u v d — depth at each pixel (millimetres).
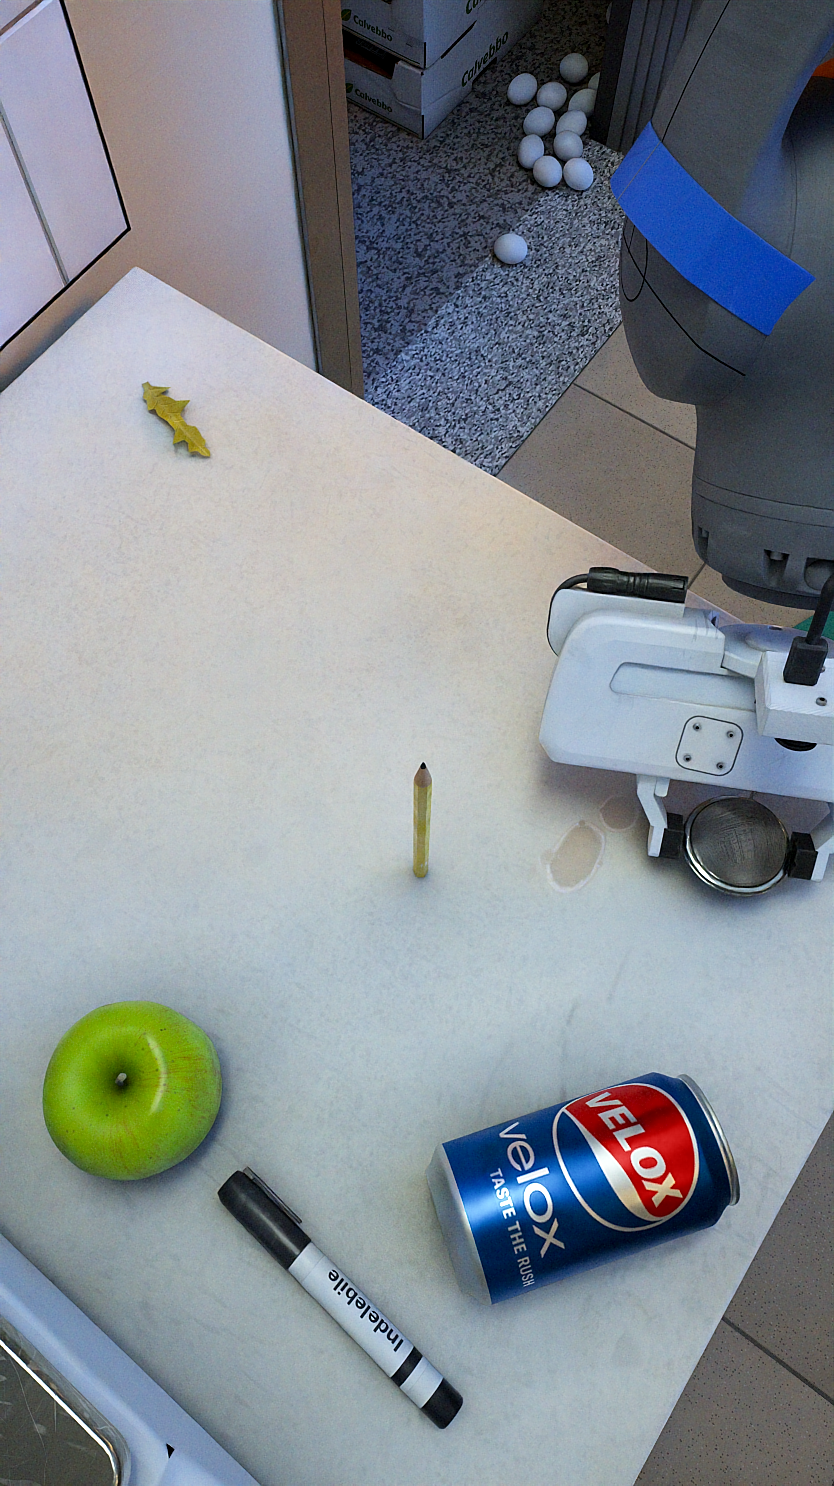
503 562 624
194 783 575
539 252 1829
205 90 708
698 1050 523
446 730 585
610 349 1753
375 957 540
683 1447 1194
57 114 622
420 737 584
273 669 600
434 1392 458
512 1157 450
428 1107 514
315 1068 521
